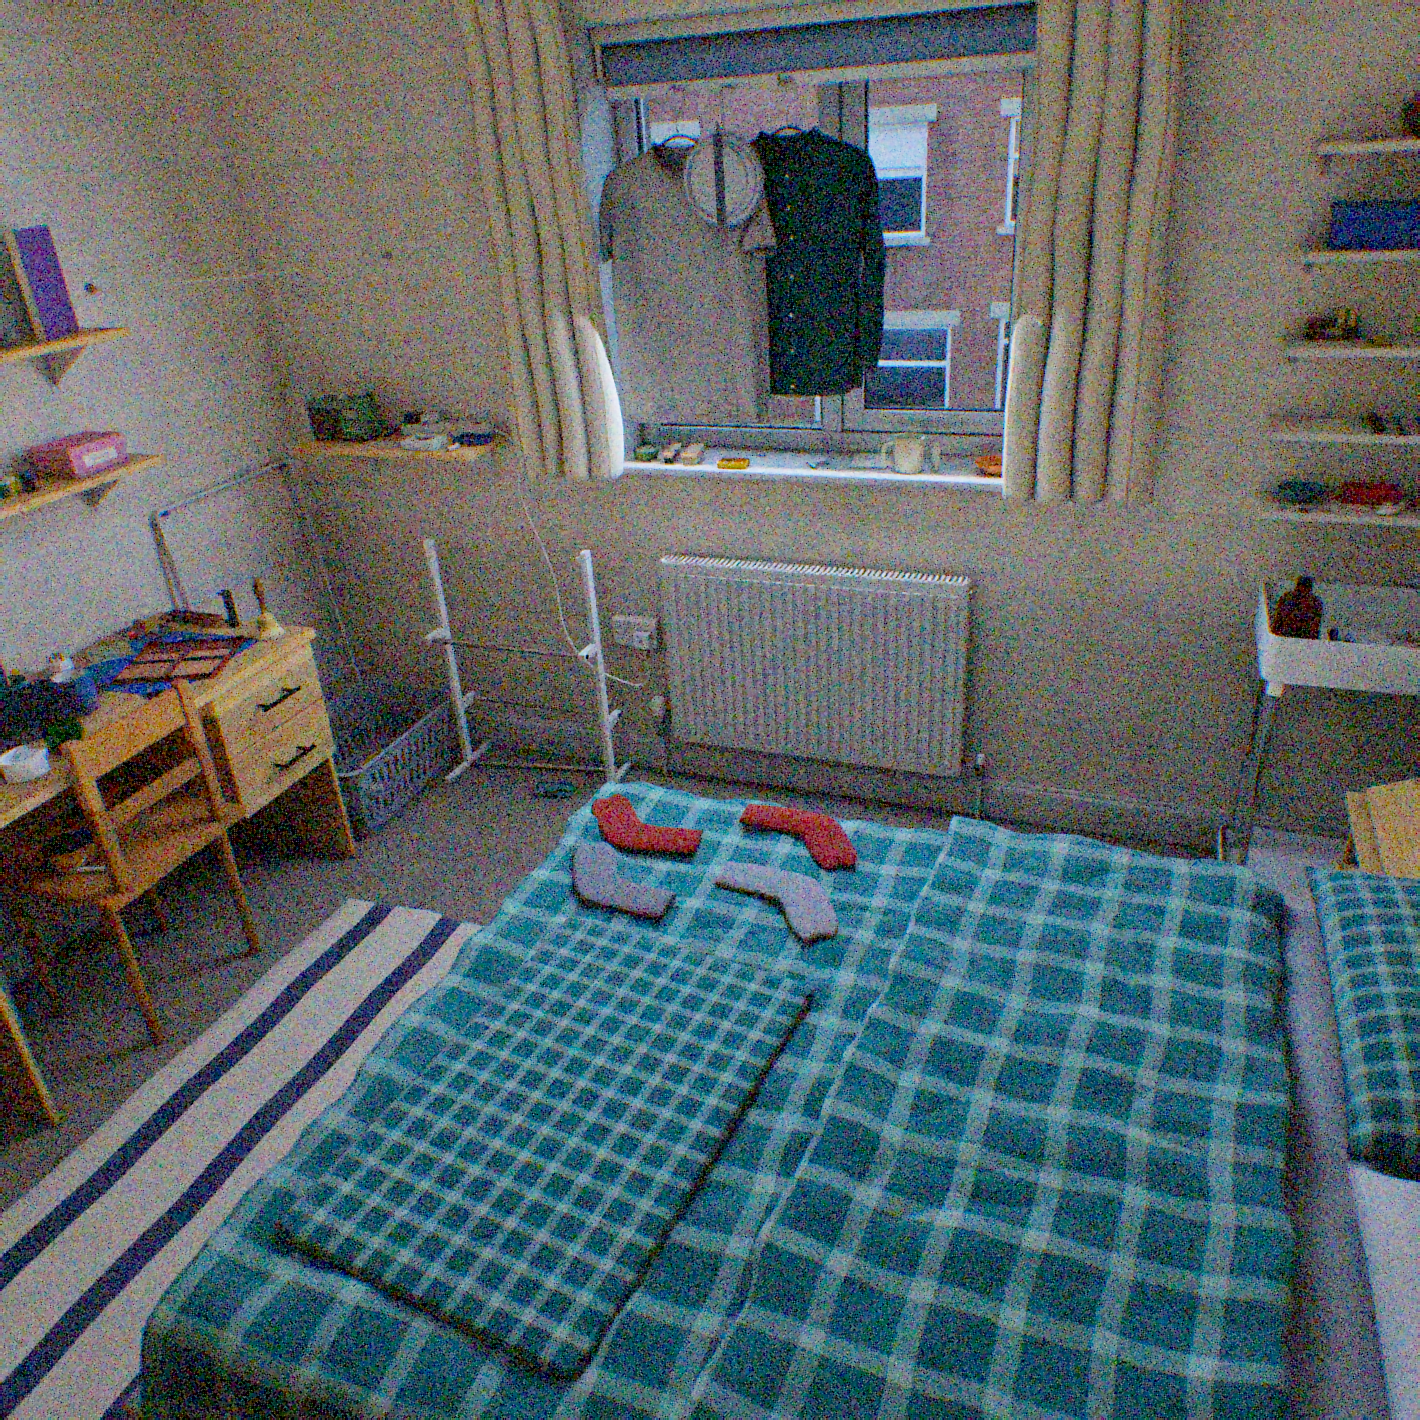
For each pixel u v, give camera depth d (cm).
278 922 309.2
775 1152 159.5
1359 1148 148.2
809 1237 143.5
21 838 285.9
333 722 374.8
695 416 316.2
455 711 370.9
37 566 286.5
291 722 300.6
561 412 309.7
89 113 285.7
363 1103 171.5
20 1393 193.1
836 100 283.8
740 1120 165.7
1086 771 318.3
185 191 315.7
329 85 308.5
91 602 302.5
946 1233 143.4
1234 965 184.3
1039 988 182.9
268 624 296.5
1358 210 226.4
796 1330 132.7
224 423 338.3
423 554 369.3
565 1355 133.8
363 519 371.9
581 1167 158.1
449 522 359.8
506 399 332.3
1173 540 281.6
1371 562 267.5
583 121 290.2
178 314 318.2
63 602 294.6
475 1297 141.3
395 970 287.4
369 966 289.4
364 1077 176.2
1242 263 249.8
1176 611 289.2
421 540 367.1
